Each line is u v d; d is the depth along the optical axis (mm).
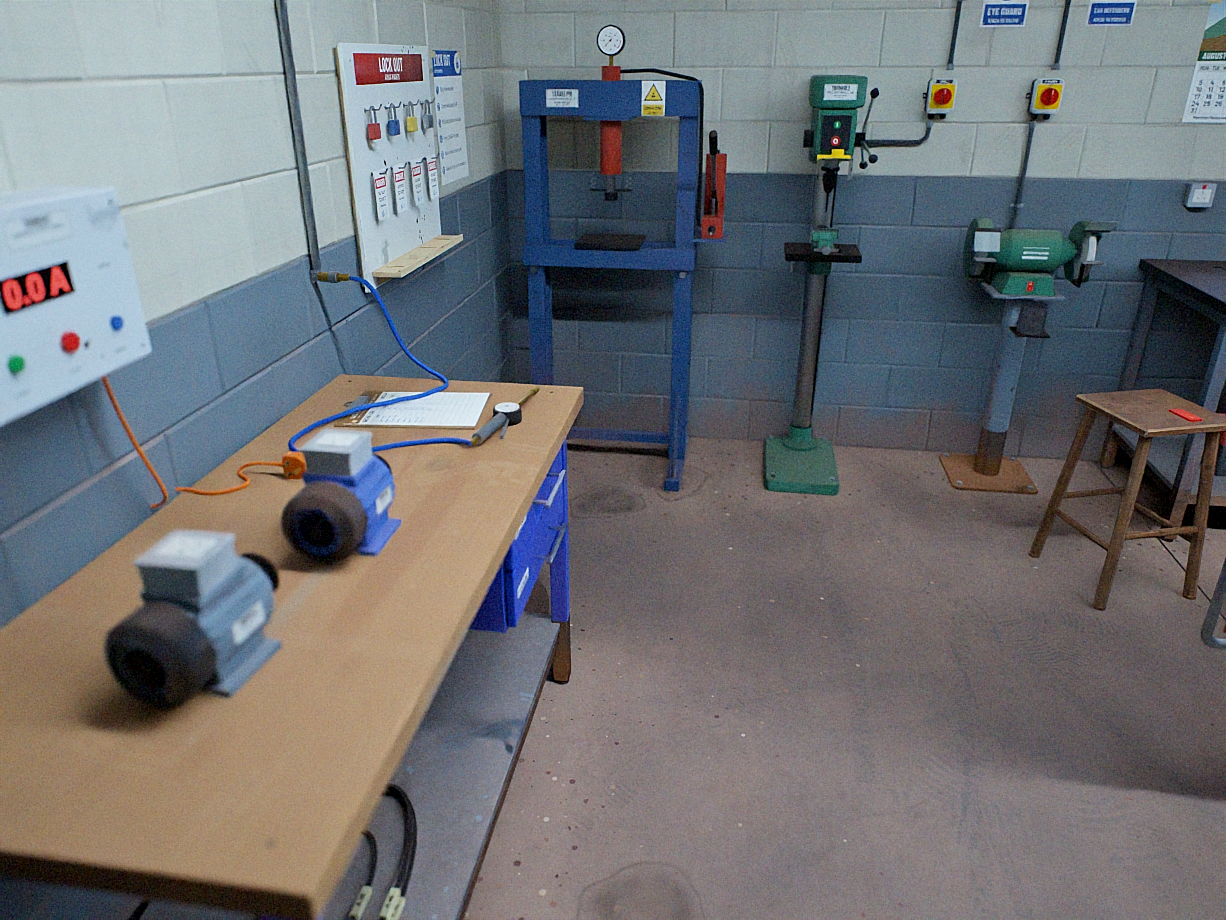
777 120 3548
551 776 2197
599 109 3263
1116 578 3026
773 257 3769
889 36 3362
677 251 3429
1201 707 2423
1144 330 3574
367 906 1621
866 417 3991
